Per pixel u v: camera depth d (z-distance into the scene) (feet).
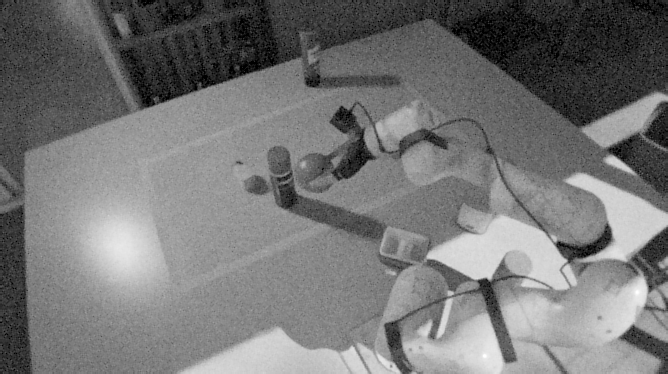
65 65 10.174
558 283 3.295
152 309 3.247
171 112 4.850
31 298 3.311
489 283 2.000
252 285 3.373
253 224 3.769
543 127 4.512
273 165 3.404
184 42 6.744
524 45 8.432
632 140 7.831
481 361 1.795
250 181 3.972
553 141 4.366
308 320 3.169
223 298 3.302
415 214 3.794
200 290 3.352
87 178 4.198
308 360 2.970
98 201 3.991
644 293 1.580
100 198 4.016
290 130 4.576
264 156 4.327
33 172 4.282
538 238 3.583
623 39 10.305
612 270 1.655
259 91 5.054
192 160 4.320
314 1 5.780
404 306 2.119
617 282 1.612
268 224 3.765
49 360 2.969
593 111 8.415
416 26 5.979
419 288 2.168
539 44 8.819
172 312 3.229
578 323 1.684
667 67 9.477
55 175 4.241
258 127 4.624
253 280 3.402
